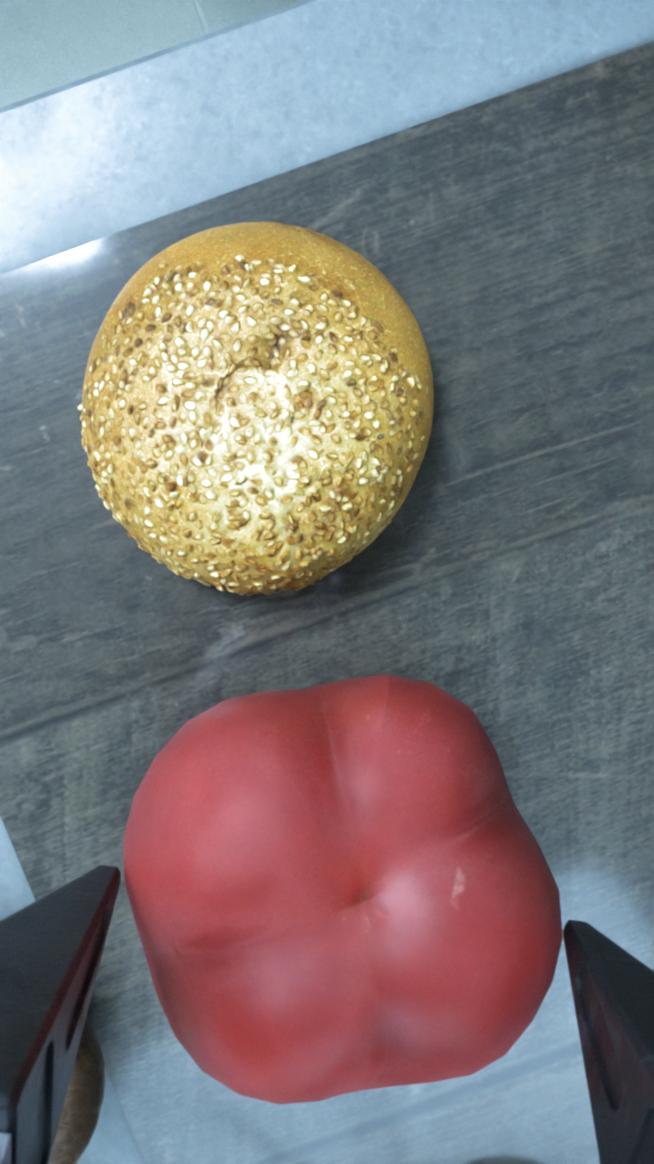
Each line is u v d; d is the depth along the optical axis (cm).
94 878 15.9
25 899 21.4
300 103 20.2
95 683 20.9
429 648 21.2
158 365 17.0
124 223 20.2
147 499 17.6
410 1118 22.1
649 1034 13.3
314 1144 22.1
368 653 21.1
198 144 20.1
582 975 15.6
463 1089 22.1
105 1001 21.5
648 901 21.9
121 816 21.2
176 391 16.9
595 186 20.5
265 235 17.9
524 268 20.5
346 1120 22.0
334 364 17.1
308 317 17.1
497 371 20.7
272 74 20.1
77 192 20.1
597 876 21.8
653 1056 12.7
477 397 20.7
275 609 20.9
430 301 20.5
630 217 20.6
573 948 16.0
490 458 20.9
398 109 20.3
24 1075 10.8
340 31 20.1
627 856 21.8
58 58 101.4
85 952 13.7
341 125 20.2
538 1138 22.3
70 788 21.0
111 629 20.8
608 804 21.7
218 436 17.0
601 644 21.4
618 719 21.5
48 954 13.4
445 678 21.2
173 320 17.1
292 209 20.2
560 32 20.3
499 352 20.7
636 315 20.8
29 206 20.1
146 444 17.3
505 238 20.5
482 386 20.7
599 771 21.6
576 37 20.3
